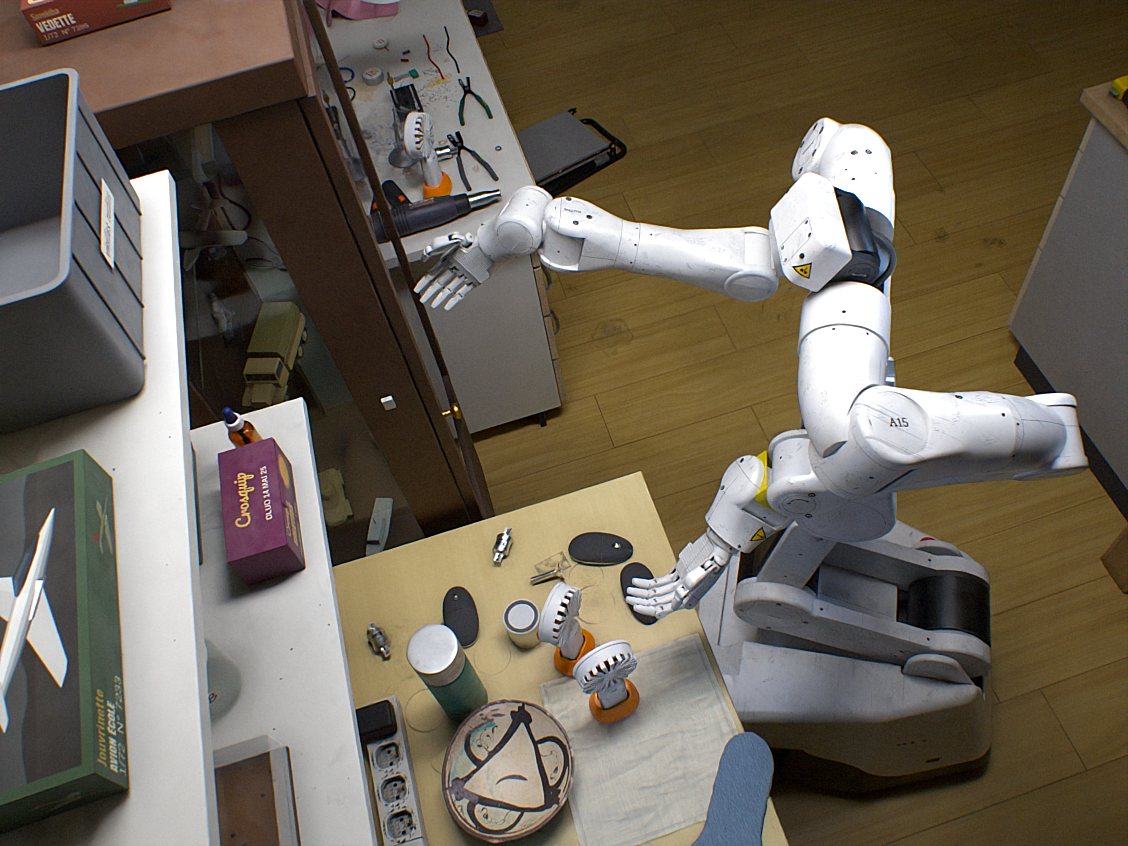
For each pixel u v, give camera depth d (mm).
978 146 3167
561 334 2892
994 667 2194
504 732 1456
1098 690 2139
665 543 1639
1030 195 3018
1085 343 2312
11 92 788
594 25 3774
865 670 1847
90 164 772
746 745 1428
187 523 689
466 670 1373
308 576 1090
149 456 725
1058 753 2073
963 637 1774
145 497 704
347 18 2476
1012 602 2277
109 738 576
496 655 1556
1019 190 3035
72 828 571
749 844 1350
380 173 2111
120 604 656
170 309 812
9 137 817
